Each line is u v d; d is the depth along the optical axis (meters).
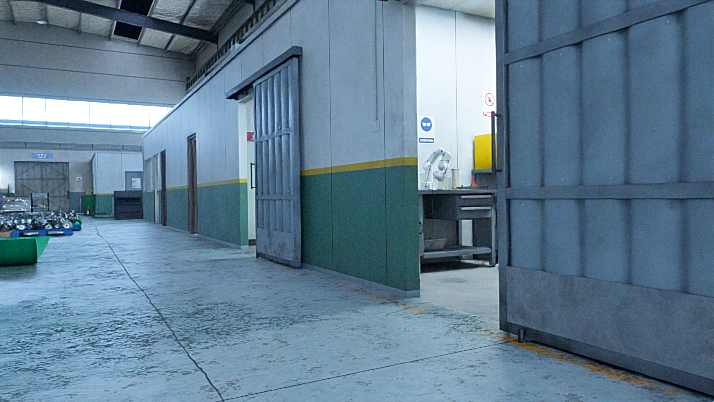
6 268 5.978
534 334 2.636
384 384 2.112
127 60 28.839
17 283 4.877
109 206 23.672
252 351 2.592
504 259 2.808
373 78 4.248
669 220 2.045
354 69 4.531
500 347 2.595
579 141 2.416
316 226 5.296
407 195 3.876
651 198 2.095
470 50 6.102
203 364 2.405
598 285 2.311
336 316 3.311
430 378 2.173
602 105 2.285
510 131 2.764
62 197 27.582
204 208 9.818
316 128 5.257
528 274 2.664
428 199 5.618
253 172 8.296
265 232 6.317
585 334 2.374
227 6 22.871
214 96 8.986
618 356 2.233
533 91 2.636
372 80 4.263
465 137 6.061
